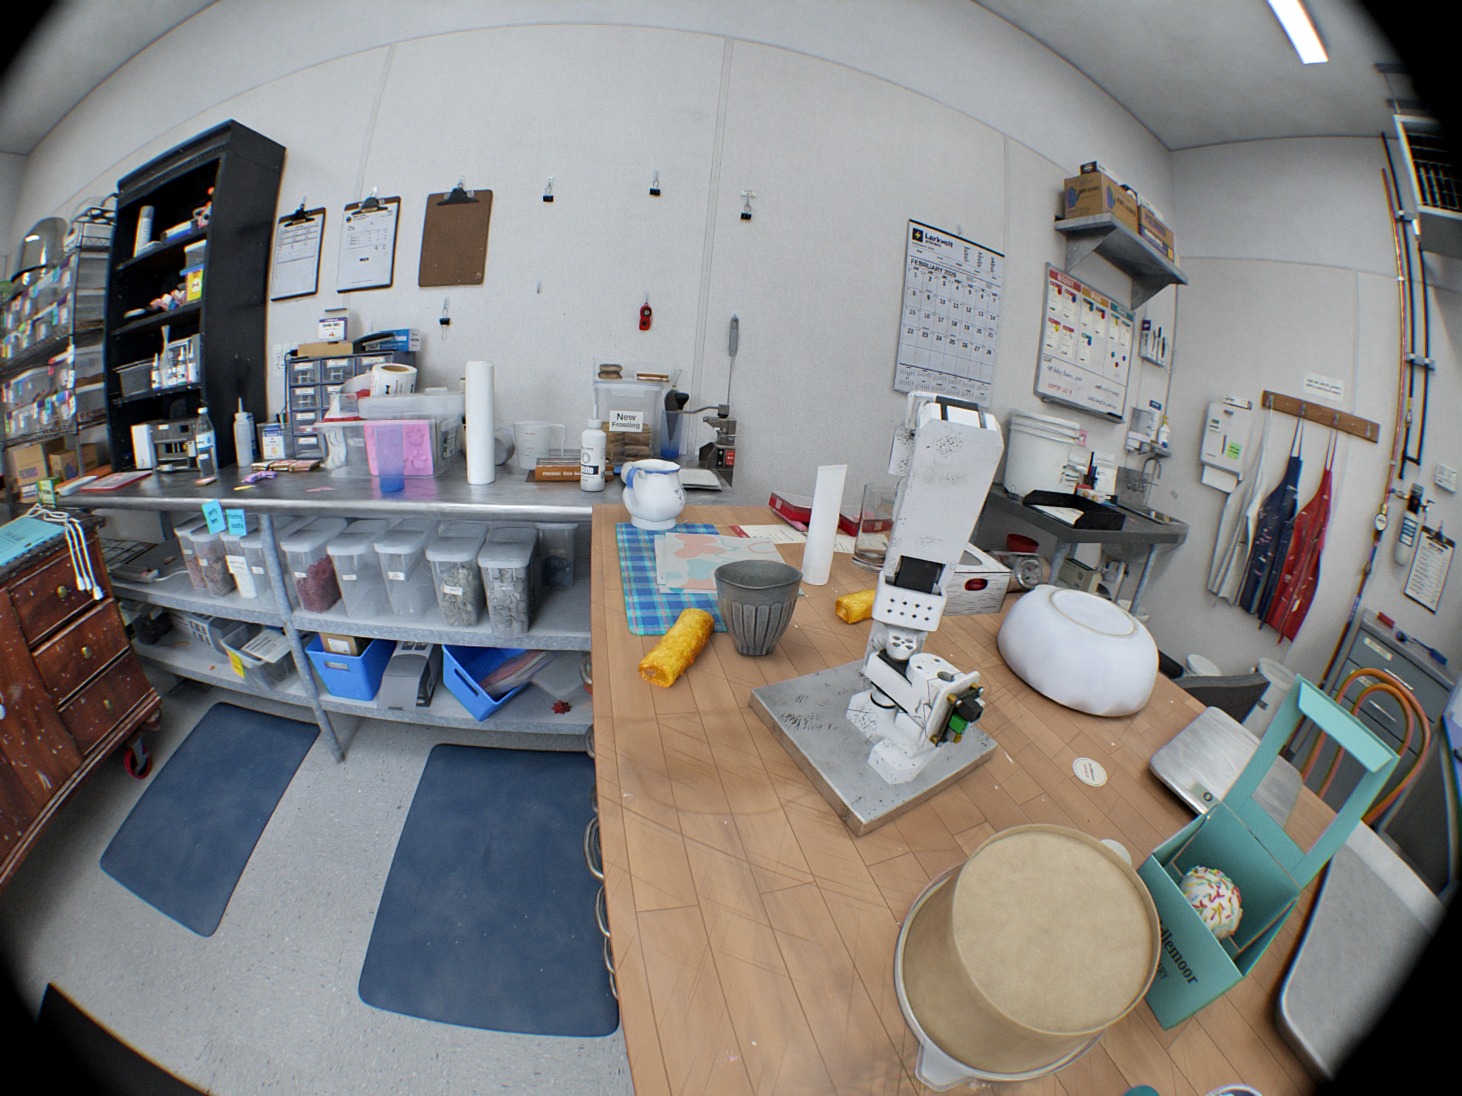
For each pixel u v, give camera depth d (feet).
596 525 2.571
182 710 3.233
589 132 3.776
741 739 1.151
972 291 4.963
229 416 3.274
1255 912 0.281
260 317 3.492
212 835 2.115
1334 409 2.570
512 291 4.237
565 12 3.116
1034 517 4.461
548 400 4.683
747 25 3.489
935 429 0.812
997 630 1.764
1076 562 6.006
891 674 1.045
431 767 3.940
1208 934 0.268
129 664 2.155
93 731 1.470
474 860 3.077
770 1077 0.377
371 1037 1.345
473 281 4.084
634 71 3.574
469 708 3.665
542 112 3.593
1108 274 5.198
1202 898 0.364
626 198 4.111
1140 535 4.236
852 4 3.439
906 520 0.985
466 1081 1.315
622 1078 1.610
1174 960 0.303
